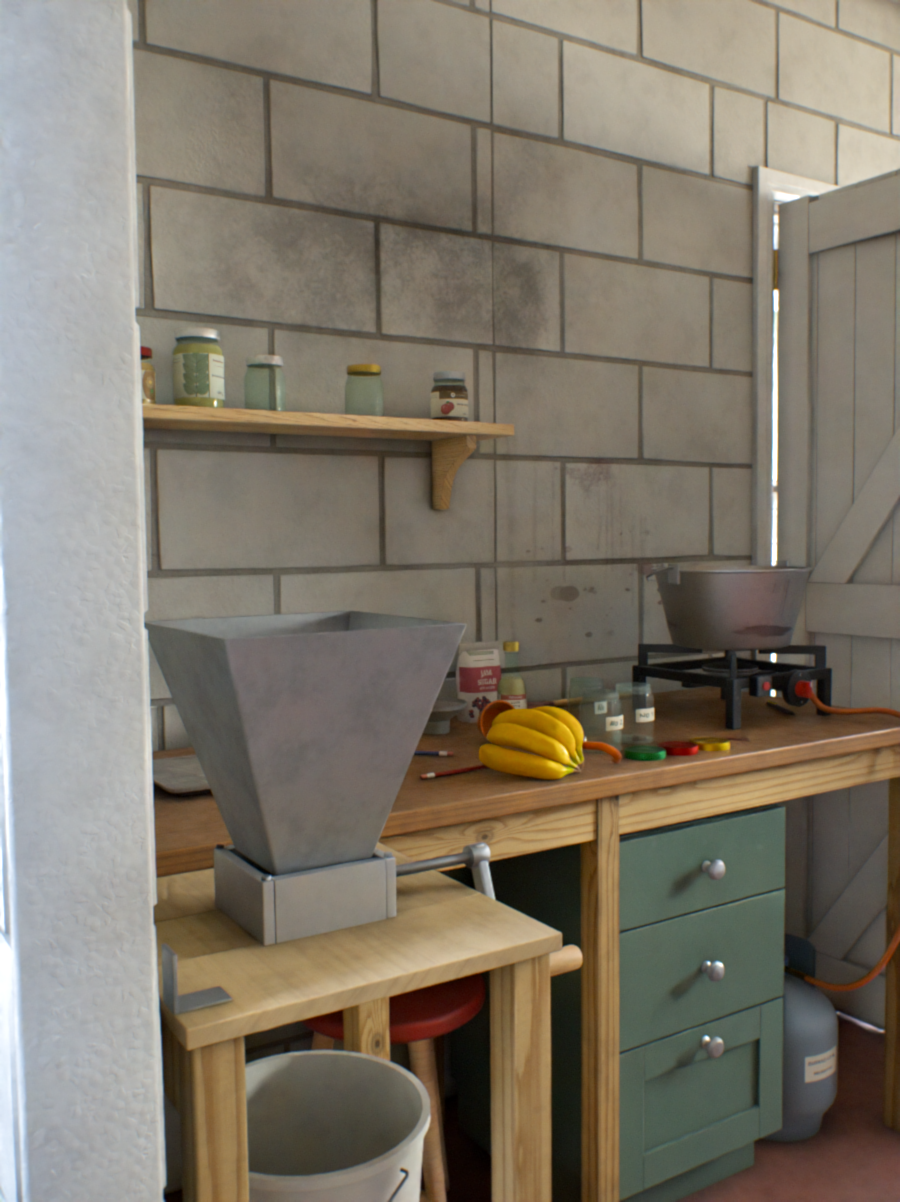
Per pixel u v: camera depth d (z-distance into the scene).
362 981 0.926
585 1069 1.686
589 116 2.317
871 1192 1.905
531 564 2.295
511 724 1.637
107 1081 0.791
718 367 2.557
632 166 2.388
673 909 1.762
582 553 2.363
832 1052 2.065
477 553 2.216
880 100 2.829
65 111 0.743
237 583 1.942
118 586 0.779
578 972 1.781
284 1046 2.040
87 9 0.747
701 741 1.816
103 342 0.765
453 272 2.153
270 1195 0.998
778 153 2.632
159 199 1.834
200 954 0.990
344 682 0.991
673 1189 1.885
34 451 0.743
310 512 2.012
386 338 2.084
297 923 1.025
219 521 1.918
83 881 0.775
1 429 0.731
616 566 2.417
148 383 1.722
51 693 0.757
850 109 2.767
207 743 1.065
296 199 1.967
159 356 1.847
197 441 1.890
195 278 1.874
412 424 1.934
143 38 1.809
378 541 2.091
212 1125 0.861
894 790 2.072
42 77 0.734
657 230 2.435
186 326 1.870
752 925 1.865
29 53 0.729
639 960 1.727
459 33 2.134
